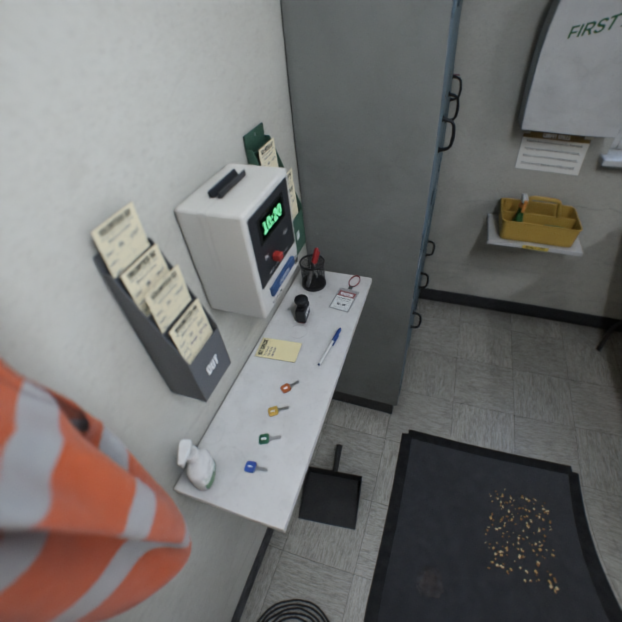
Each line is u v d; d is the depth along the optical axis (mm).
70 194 452
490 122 1702
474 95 1647
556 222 1770
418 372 2107
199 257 702
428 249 2272
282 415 896
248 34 757
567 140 1635
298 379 969
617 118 1407
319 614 1318
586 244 1937
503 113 1657
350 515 1583
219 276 722
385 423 1892
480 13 1434
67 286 473
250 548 1324
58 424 353
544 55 1346
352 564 1445
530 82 1443
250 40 769
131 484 412
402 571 1409
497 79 1571
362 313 1484
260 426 879
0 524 277
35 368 443
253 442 851
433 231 2180
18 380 326
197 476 731
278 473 796
